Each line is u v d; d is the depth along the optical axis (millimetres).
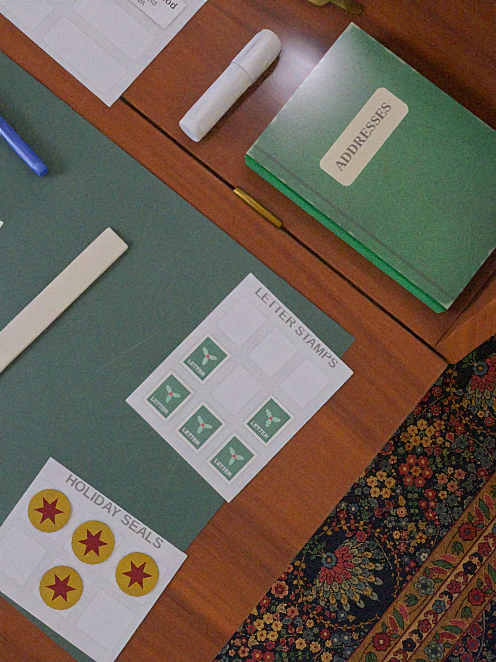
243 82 452
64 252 461
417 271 442
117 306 459
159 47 469
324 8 472
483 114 468
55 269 460
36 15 470
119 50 469
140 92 468
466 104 468
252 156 447
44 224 462
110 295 459
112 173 464
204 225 462
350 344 457
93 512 450
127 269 460
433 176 446
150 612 447
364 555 1189
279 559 449
